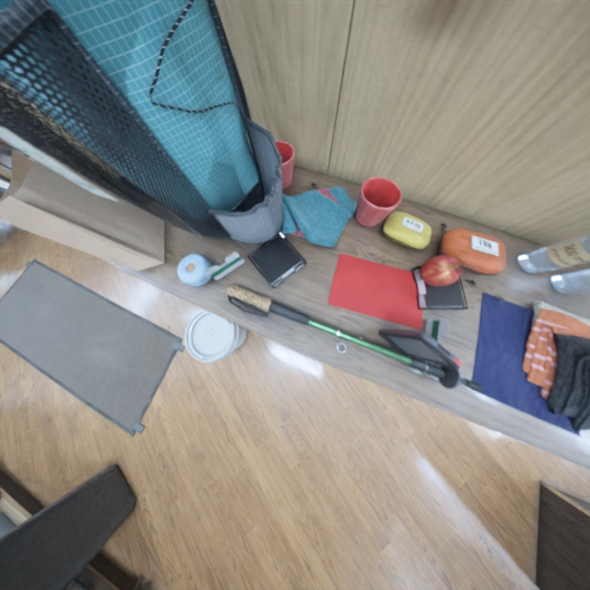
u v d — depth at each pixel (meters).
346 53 0.270
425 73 0.253
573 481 0.802
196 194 0.259
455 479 0.831
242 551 0.773
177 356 1.063
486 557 0.733
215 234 0.369
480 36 0.204
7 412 0.981
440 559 0.739
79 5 0.100
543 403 0.320
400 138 0.351
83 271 1.267
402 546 0.760
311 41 0.267
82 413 0.973
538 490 0.799
